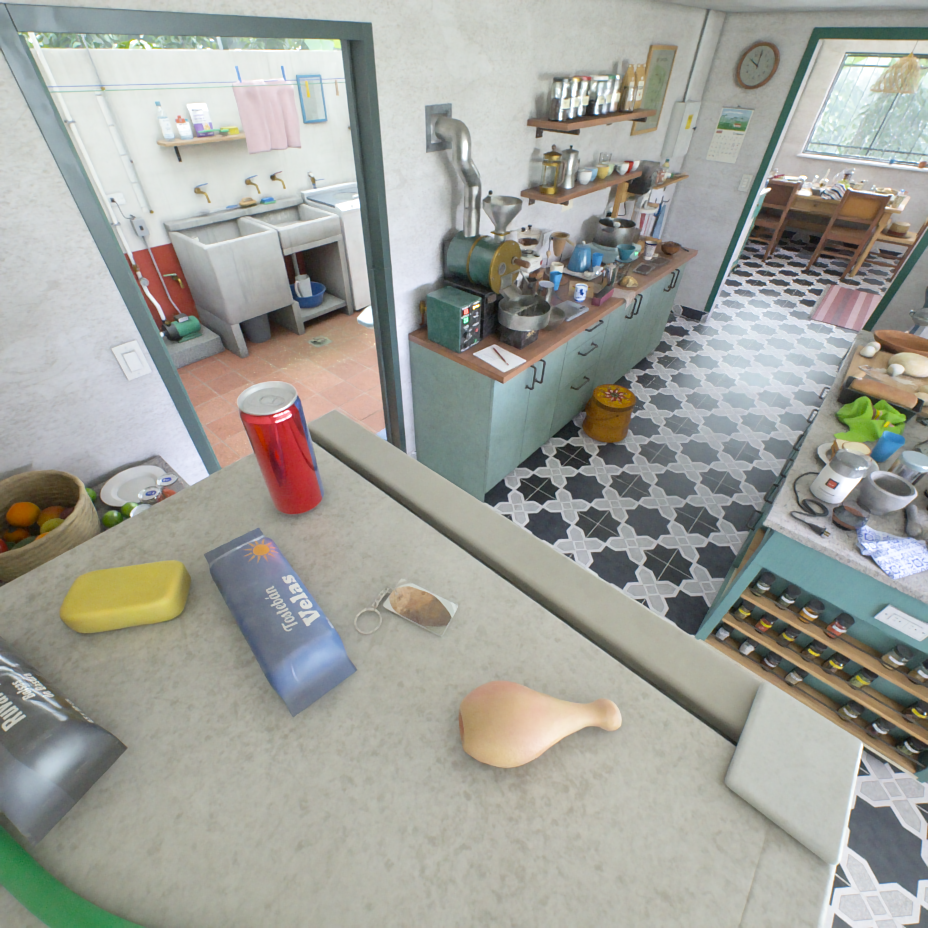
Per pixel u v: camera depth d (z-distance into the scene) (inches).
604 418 118.87
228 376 145.25
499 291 86.60
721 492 110.89
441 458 108.61
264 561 16.72
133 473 61.35
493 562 19.19
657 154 140.77
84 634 16.19
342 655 15.02
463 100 77.68
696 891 11.53
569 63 93.09
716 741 14.03
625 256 113.92
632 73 102.48
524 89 87.04
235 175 148.73
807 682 72.62
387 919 11.06
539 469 115.80
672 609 87.56
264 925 10.95
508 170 93.88
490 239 83.94
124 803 12.65
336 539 19.46
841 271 223.84
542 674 15.43
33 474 52.69
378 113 67.23
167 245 143.31
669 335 170.95
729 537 100.71
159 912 11.09
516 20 78.41
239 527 19.85
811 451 68.06
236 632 16.34
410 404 104.70
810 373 152.52
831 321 181.64
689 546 98.70
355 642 16.14
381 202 74.48
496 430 93.43
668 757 13.69
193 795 12.81
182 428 66.72
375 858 11.89
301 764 13.40
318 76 153.16
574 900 11.37
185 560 18.55
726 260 163.74
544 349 89.49
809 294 202.01
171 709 14.43
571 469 116.00
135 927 10.56
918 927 56.27
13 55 39.87
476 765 13.46
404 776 13.22
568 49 91.05
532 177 100.67
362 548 19.14
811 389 145.32
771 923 11.12
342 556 18.82
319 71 153.46
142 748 13.63
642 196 128.90
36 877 11.09
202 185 141.67
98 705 14.48
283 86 105.77
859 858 60.99
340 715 14.39
